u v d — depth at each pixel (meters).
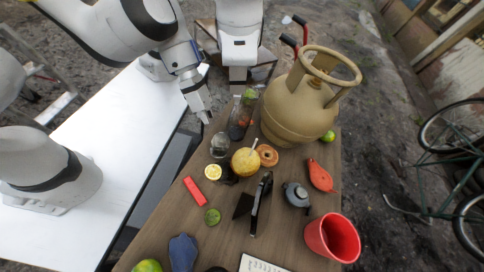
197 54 0.383
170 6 0.300
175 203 0.437
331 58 0.495
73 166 0.400
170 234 0.396
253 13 0.263
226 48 0.278
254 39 0.283
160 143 0.620
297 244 0.443
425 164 1.759
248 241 0.422
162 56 0.367
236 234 0.426
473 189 1.964
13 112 1.006
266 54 2.105
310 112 0.457
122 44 0.284
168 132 0.655
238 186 0.500
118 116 0.648
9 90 0.265
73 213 0.448
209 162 0.525
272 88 0.517
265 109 0.533
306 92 0.469
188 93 0.404
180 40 0.346
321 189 0.531
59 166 0.368
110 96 0.694
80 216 0.447
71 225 0.433
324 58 0.503
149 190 1.090
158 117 0.685
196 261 0.377
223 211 0.451
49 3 0.243
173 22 0.299
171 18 0.297
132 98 0.713
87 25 0.276
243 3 0.246
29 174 0.322
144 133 0.630
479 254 1.163
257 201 0.310
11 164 0.284
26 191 0.356
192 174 0.491
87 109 0.636
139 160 0.567
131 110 0.677
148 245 0.376
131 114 0.666
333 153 0.662
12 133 0.303
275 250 0.424
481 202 1.936
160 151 0.602
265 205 0.367
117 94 0.708
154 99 0.736
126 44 0.283
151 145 0.608
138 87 0.756
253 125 0.656
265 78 2.295
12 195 0.403
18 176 0.312
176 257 0.354
